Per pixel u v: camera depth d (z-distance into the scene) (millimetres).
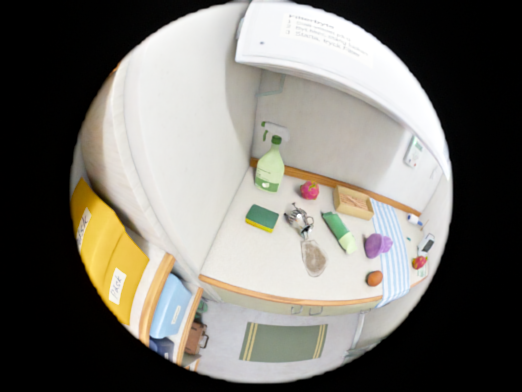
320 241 479
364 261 426
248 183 638
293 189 650
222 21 104
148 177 149
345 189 634
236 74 266
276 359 586
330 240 485
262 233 477
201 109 202
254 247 438
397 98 118
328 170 662
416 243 479
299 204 591
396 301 506
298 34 107
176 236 237
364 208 589
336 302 324
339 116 494
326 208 595
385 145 498
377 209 631
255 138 641
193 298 456
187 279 455
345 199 611
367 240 455
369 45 73
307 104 499
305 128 565
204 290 543
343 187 633
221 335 737
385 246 397
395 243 482
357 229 531
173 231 226
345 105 457
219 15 82
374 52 80
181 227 237
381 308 637
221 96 247
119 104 78
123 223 273
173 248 271
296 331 815
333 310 549
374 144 516
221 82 224
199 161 251
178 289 330
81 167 168
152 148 132
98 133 93
